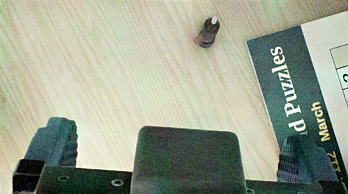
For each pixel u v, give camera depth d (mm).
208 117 653
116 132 650
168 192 179
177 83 655
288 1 663
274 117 649
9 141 647
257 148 652
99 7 659
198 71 656
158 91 654
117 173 222
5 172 645
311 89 652
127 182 218
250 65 658
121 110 652
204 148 197
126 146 649
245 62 658
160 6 660
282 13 662
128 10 659
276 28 661
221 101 654
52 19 657
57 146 251
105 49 656
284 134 648
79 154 648
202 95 655
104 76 654
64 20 657
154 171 183
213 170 186
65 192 209
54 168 222
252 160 651
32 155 242
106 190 212
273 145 652
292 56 654
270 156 651
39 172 229
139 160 188
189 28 659
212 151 196
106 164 647
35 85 652
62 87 652
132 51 656
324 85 653
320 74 653
